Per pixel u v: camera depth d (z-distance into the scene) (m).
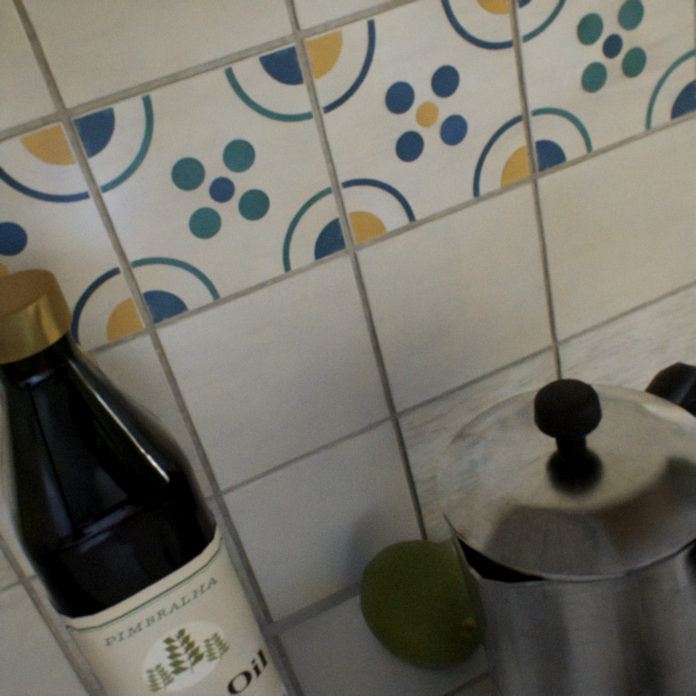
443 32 0.385
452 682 0.441
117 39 0.337
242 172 0.378
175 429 0.419
